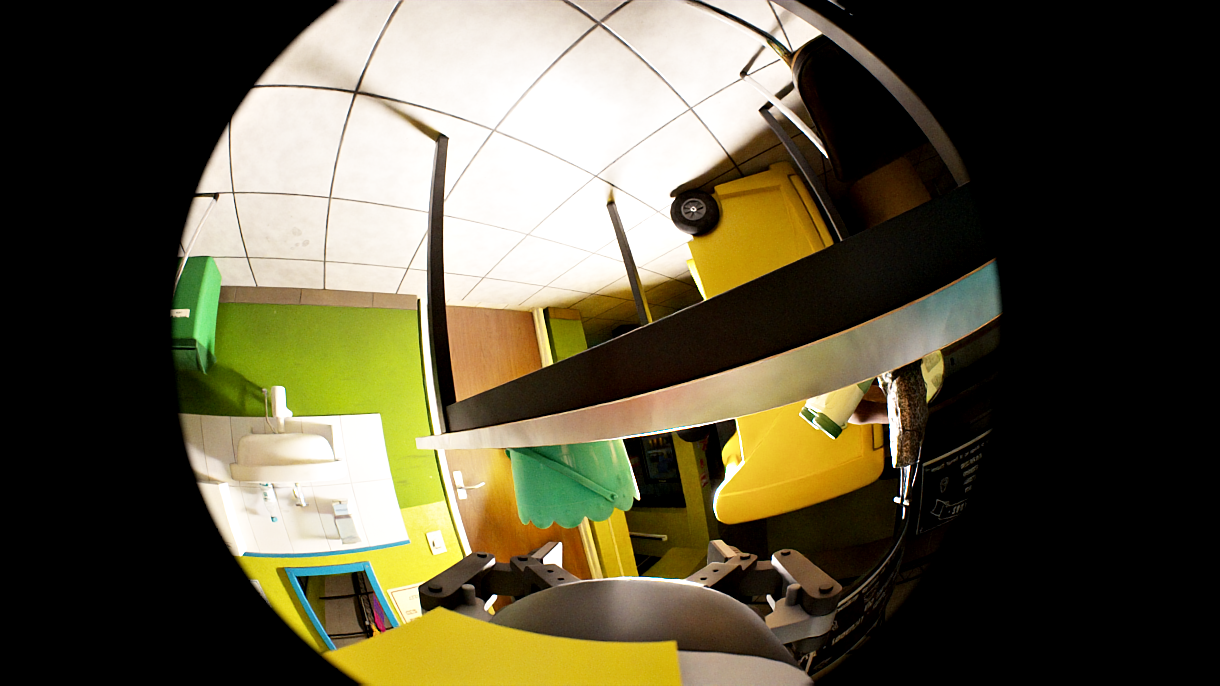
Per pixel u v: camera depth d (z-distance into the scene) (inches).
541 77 21.44
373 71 14.21
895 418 5.16
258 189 17.19
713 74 22.32
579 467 14.31
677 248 64.45
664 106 27.13
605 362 9.15
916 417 4.60
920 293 3.35
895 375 5.49
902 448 4.43
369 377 46.01
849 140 11.24
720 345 6.72
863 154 12.23
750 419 37.54
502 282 62.80
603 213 46.98
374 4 7.68
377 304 50.53
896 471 91.44
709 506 109.89
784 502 32.13
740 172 40.30
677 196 44.56
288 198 21.65
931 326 2.34
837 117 9.63
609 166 36.39
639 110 27.52
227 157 9.95
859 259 4.37
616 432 6.52
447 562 42.78
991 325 50.50
